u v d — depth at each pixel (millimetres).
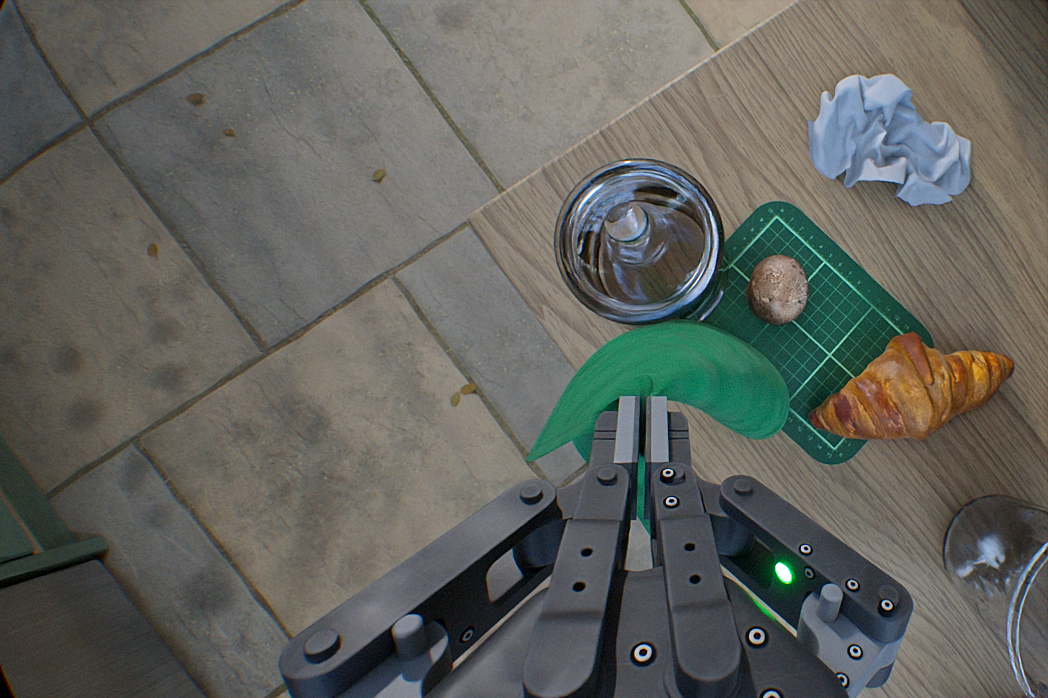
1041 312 455
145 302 1205
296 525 1217
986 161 456
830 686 112
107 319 1196
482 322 1272
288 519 1216
